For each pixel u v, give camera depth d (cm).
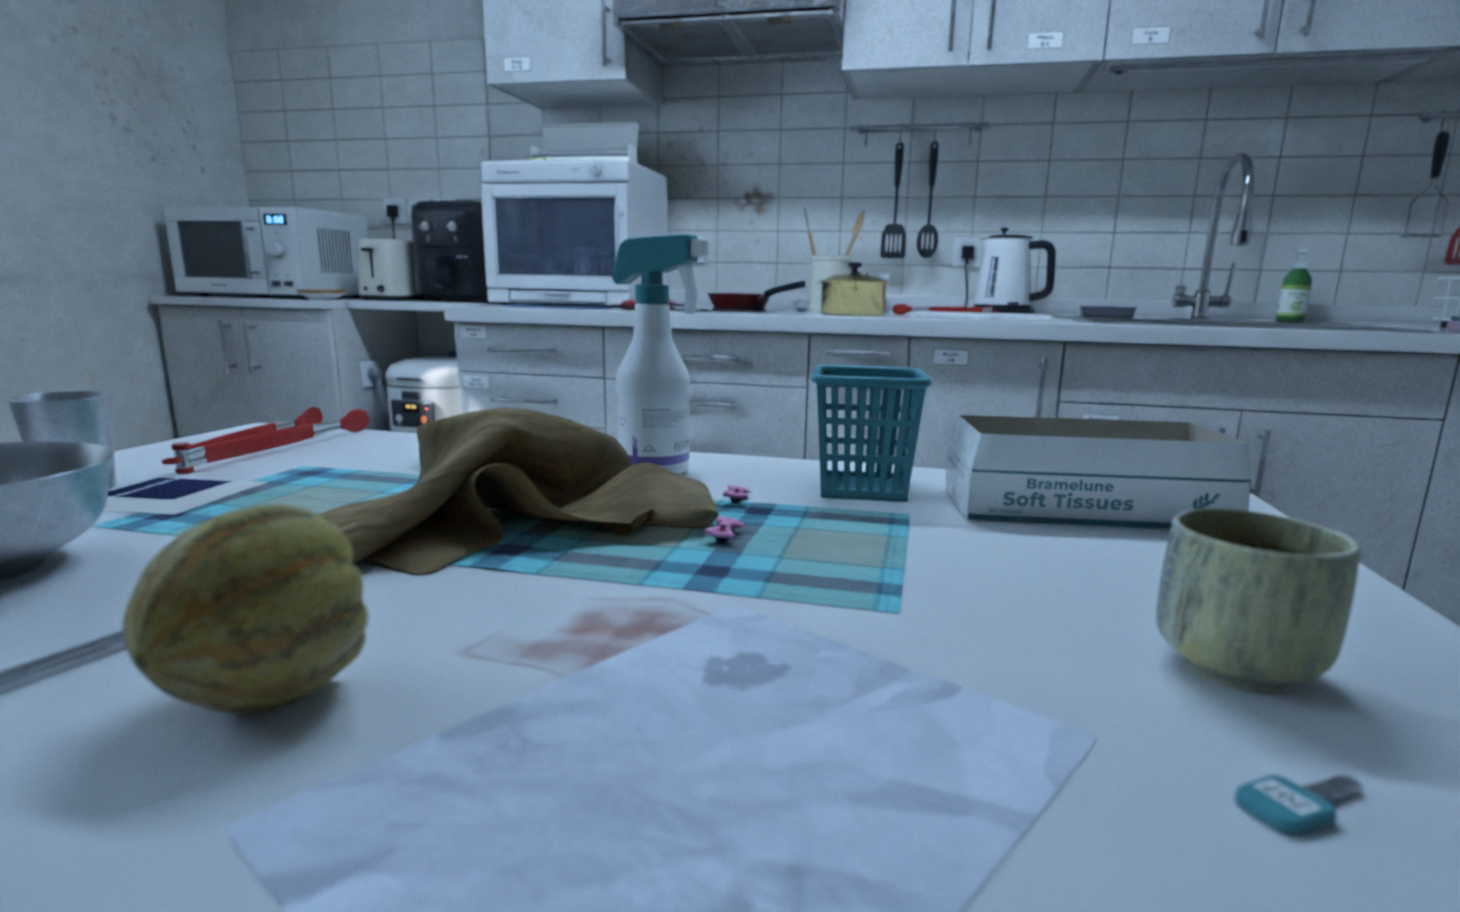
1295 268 214.1
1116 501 66.3
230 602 32.0
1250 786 31.0
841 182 245.1
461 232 244.4
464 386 226.5
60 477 49.0
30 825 28.3
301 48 275.1
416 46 265.7
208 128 275.6
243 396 259.3
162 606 31.9
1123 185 227.9
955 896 25.8
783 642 43.8
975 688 39.4
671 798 30.4
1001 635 45.5
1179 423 75.0
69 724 34.7
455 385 249.4
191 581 32.1
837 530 64.2
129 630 32.6
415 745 33.5
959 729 35.6
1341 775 32.1
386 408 274.8
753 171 250.3
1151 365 184.5
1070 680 40.4
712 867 26.9
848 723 35.9
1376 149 212.4
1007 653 43.2
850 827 29.0
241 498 69.8
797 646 43.4
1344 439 179.0
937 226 241.8
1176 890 26.3
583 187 221.2
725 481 79.7
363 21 268.1
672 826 28.8
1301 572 36.4
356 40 270.2
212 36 274.4
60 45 227.7
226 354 252.9
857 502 72.9
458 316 217.5
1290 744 35.0
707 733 34.9
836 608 48.8
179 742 33.5
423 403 247.0
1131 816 30.0
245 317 252.0
